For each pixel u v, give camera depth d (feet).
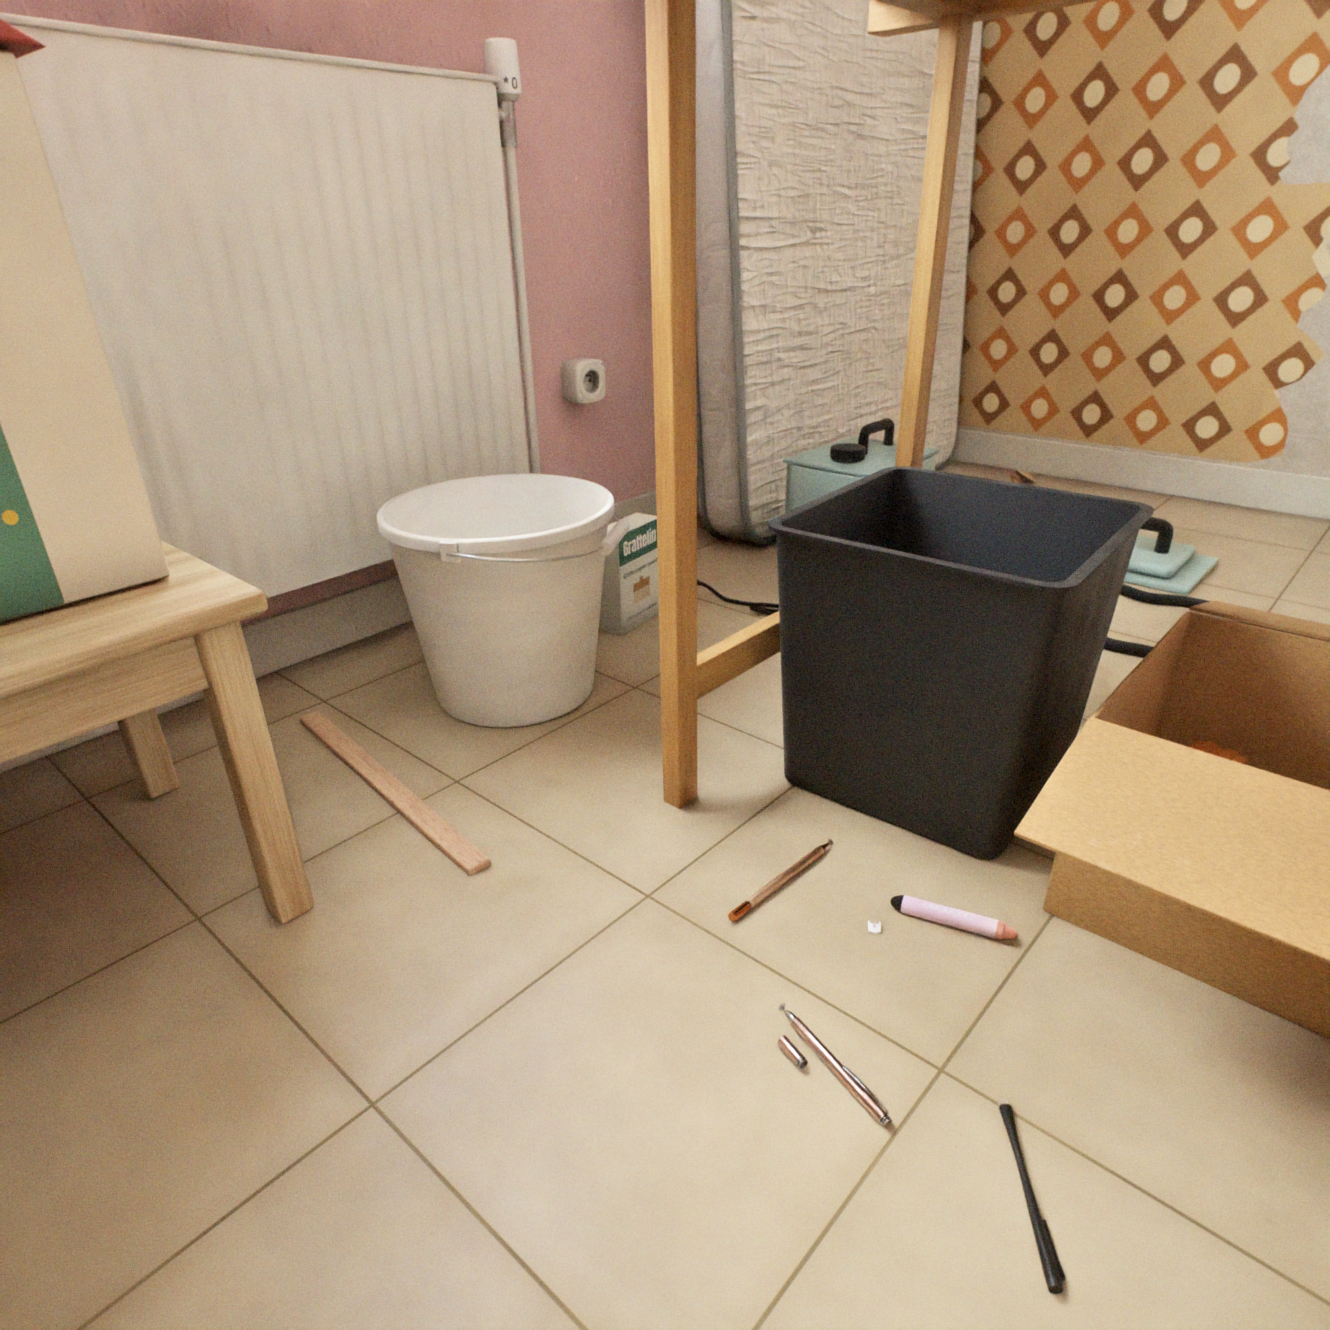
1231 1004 2.342
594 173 4.775
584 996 2.414
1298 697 2.863
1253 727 2.985
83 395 2.059
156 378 3.240
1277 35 5.276
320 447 3.796
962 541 3.395
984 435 7.260
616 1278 1.765
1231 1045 2.228
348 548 4.033
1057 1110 2.076
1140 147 5.893
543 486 3.997
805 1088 2.144
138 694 2.185
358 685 4.073
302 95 3.324
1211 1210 1.865
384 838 3.053
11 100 1.819
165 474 3.356
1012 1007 2.348
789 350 5.325
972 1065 2.191
